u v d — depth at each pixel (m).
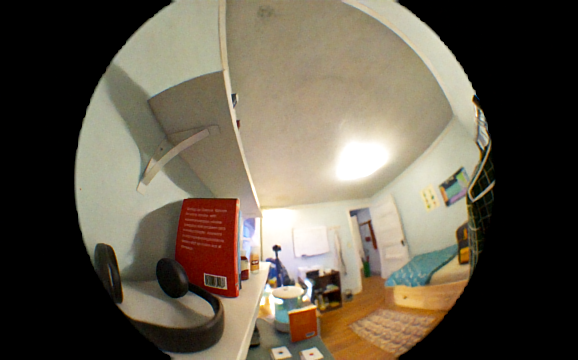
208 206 0.255
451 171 0.625
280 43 0.383
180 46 0.107
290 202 2.429
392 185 2.053
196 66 0.225
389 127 0.883
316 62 0.487
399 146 1.115
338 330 0.637
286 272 1.067
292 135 1.005
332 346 0.369
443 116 0.490
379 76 0.484
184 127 0.196
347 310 1.060
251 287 0.225
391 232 1.856
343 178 1.742
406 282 0.647
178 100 0.141
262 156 1.206
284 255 2.023
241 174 0.378
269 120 0.857
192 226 0.222
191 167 0.316
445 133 0.633
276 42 0.376
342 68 0.501
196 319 0.054
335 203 2.683
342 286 1.673
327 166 1.441
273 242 2.143
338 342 0.408
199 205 0.252
